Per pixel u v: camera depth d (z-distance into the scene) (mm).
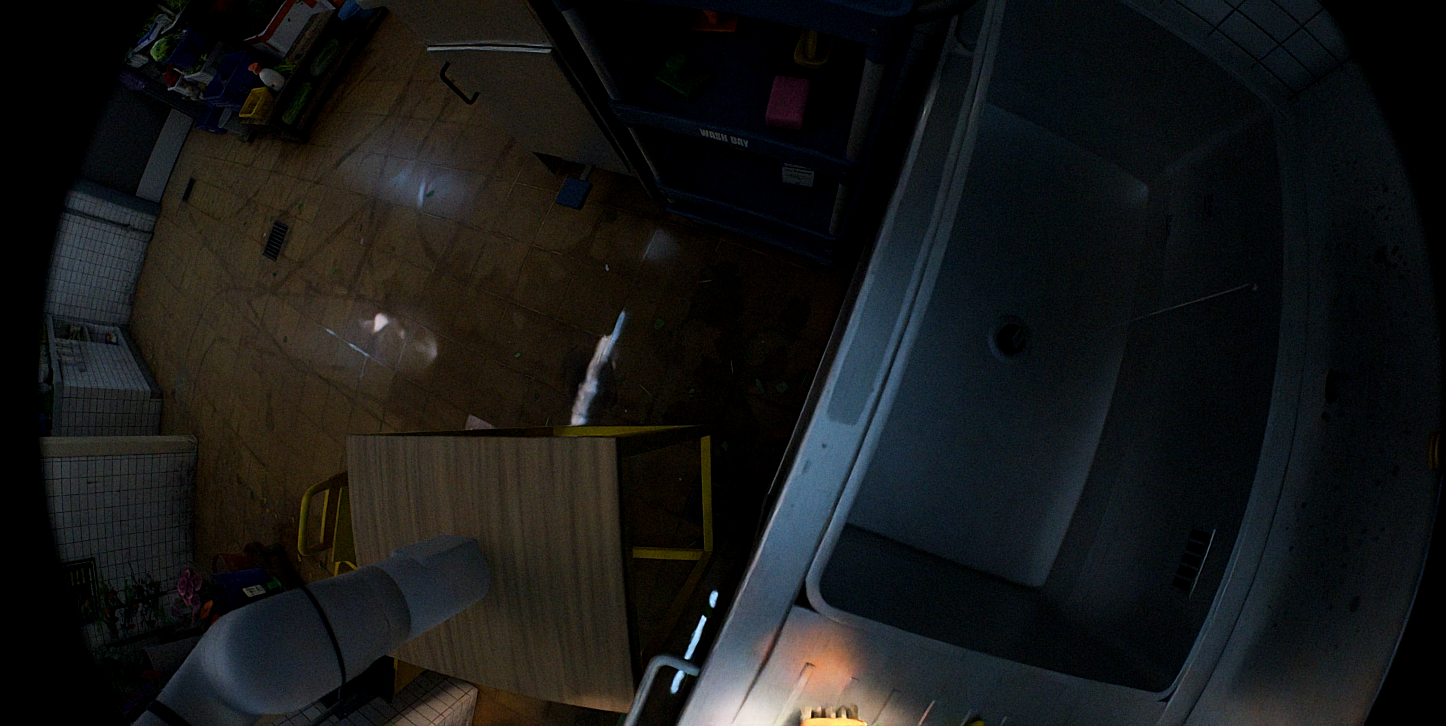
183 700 133
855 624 353
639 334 1263
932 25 644
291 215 1486
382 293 1378
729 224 1105
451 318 1334
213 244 1594
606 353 1270
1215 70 340
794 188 987
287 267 1466
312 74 1401
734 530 1210
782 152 658
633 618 488
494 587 481
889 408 360
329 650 240
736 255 1247
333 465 1373
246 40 1140
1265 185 343
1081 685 325
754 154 1000
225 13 916
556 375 1283
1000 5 364
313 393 1402
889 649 352
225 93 1113
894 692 346
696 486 1226
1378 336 199
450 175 1371
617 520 469
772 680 360
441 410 1322
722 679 361
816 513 361
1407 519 136
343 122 1481
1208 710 280
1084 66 483
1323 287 281
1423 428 136
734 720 360
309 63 1351
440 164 1381
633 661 468
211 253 1591
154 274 1735
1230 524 327
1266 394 322
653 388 1252
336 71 1530
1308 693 175
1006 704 336
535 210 1321
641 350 1260
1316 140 274
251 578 1147
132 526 1103
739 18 681
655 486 1238
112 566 954
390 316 1367
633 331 1265
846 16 346
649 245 1274
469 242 1343
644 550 1097
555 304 1295
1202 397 427
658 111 662
